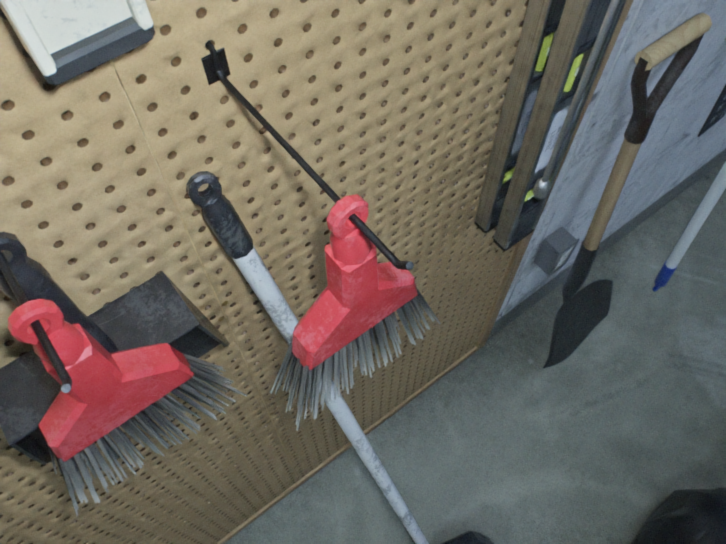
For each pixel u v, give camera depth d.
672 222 2.040
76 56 0.308
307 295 0.803
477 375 1.797
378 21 0.515
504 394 1.770
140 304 0.515
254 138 0.523
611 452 1.694
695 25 0.989
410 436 1.715
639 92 1.021
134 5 0.307
